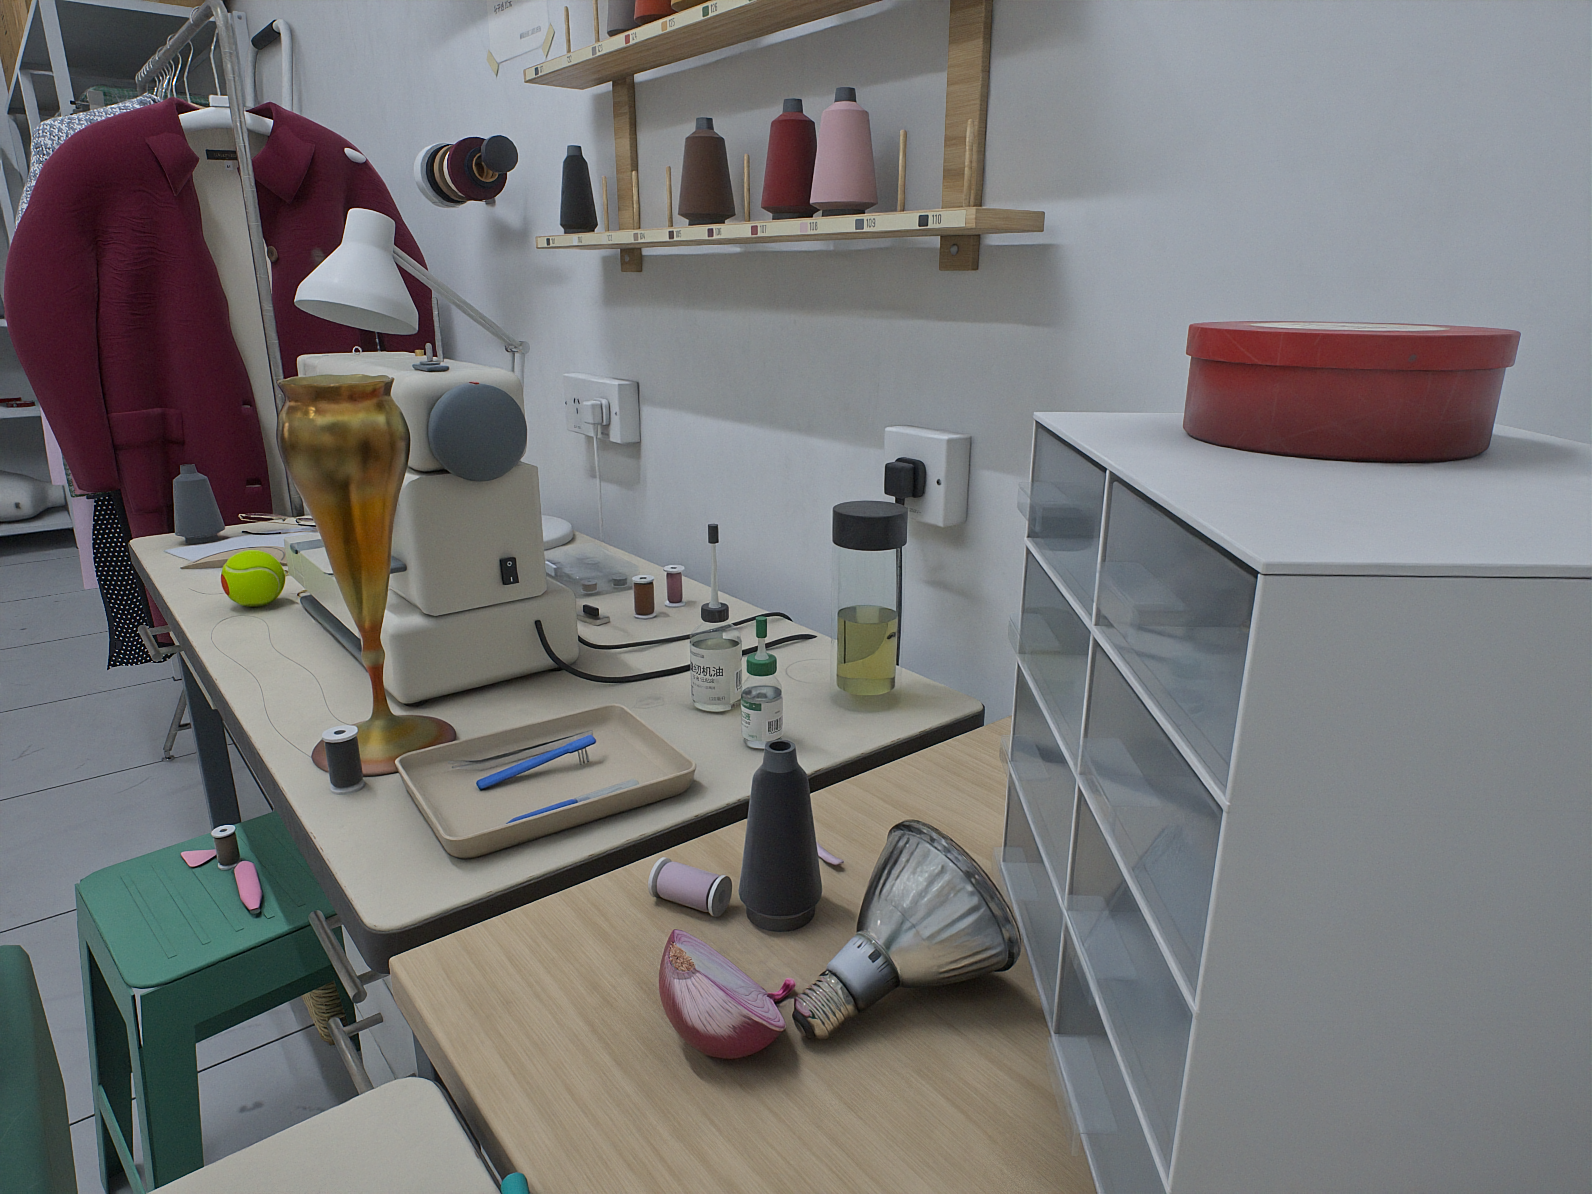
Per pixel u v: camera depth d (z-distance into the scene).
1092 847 0.474
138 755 2.479
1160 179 0.752
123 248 1.536
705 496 1.331
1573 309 0.573
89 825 2.163
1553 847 0.297
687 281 1.270
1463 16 0.587
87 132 1.492
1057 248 0.834
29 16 2.668
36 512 4.321
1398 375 0.407
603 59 1.167
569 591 0.974
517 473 0.907
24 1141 0.231
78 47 3.062
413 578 0.883
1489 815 0.294
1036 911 0.613
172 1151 1.028
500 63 1.562
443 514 0.874
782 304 1.130
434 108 1.797
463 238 1.804
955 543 0.989
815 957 0.577
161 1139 1.019
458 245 1.828
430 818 0.684
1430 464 0.417
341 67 2.148
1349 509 0.334
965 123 0.869
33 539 4.500
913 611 1.055
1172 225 0.751
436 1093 0.480
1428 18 0.601
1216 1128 0.331
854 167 0.910
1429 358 0.402
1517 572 0.272
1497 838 0.296
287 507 1.843
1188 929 0.357
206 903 1.126
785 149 0.965
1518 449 0.455
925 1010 0.535
